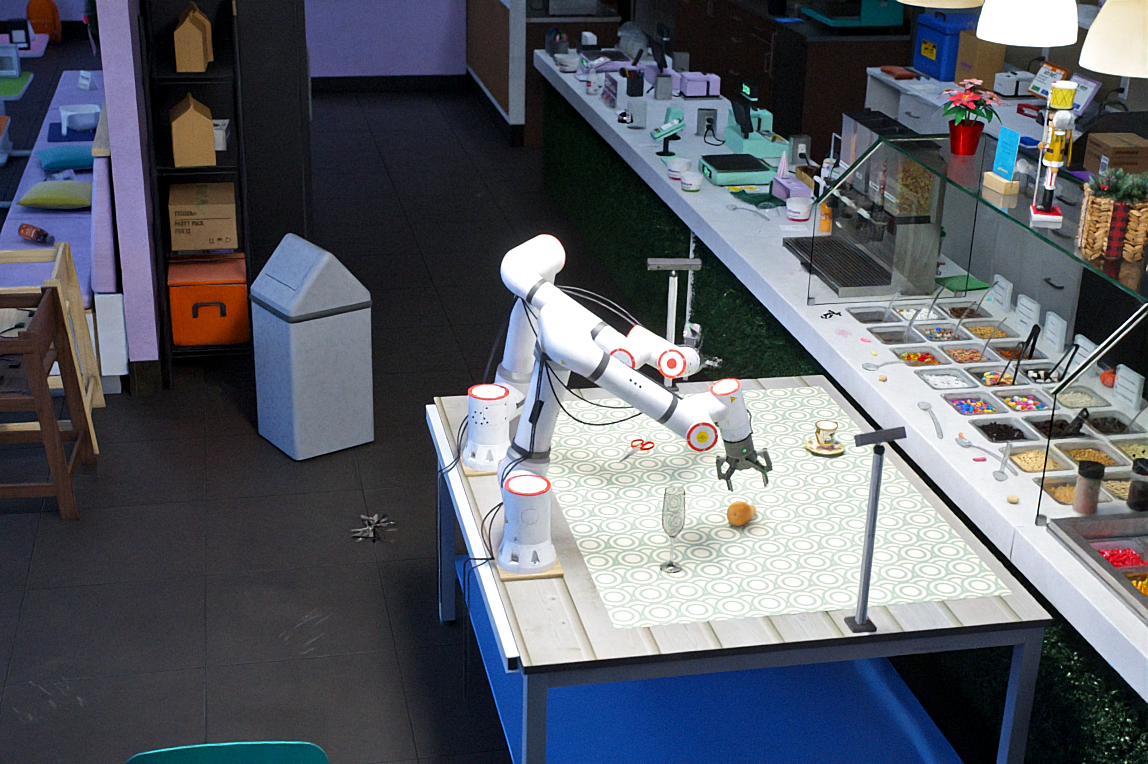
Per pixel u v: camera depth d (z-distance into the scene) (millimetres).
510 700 4484
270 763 3319
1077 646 3998
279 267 6362
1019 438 4706
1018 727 3982
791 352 5945
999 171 4901
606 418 4915
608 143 8681
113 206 6928
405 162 10937
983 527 4324
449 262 8916
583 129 9203
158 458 6461
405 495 6200
